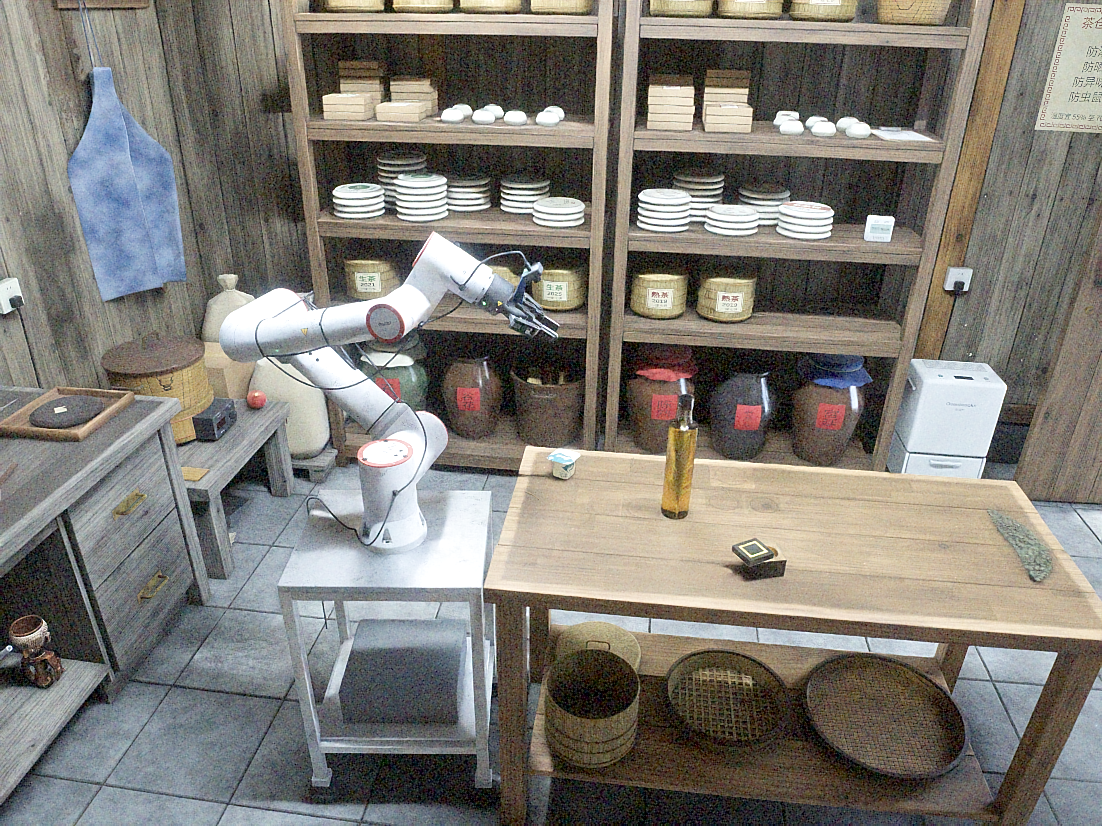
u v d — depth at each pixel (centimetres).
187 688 222.7
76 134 261.8
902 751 182.1
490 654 209.1
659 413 309.9
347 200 282.0
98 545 199.7
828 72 281.0
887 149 249.5
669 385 306.3
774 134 256.4
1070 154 282.9
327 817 187.9
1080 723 214.5
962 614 146.0
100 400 218.4
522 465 191.9
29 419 208.8
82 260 269.9
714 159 299.7
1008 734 211.3
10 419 207.6
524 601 151.9
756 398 303.7
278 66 303.2
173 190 287.5
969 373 299.0
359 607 254.1
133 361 254.6
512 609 155.2
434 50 293.9
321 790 188.9
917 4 238.2
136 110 292.4
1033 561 160.4
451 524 179.8
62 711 193.6
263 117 312.9
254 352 159.9
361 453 165.8
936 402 296.6
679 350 309.9
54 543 190.4
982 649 240.3
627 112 253.5
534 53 290.3
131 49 286.4
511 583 152.7
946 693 193.2
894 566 158.6
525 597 151.4
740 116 255.7
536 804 191.8
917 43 234.7
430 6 257.2
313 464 315.1
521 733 171.1
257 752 203.5
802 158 295.5
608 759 176.4
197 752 203.0
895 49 275.0
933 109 282.1
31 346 249.2
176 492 233.1
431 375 353.9
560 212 274.1
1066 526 299.2
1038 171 287.0
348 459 332.4
